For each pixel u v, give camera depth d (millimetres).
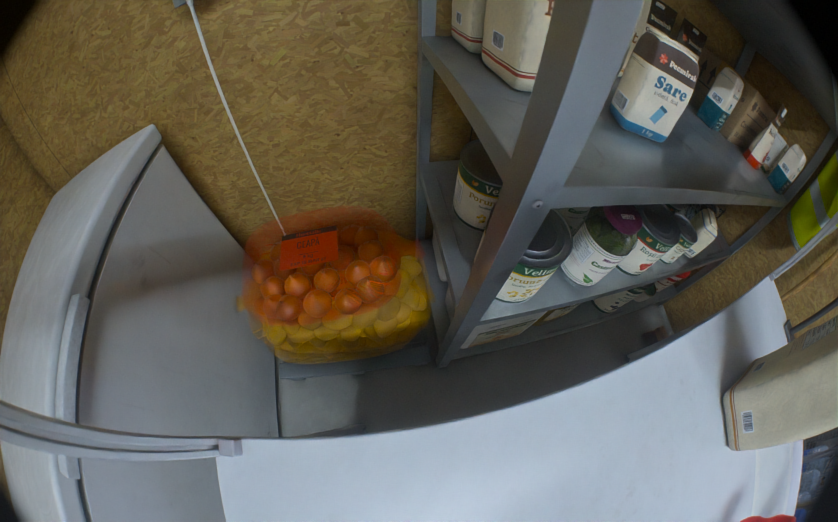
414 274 761
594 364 947
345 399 909
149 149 371
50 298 168
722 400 204
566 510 180
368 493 199
